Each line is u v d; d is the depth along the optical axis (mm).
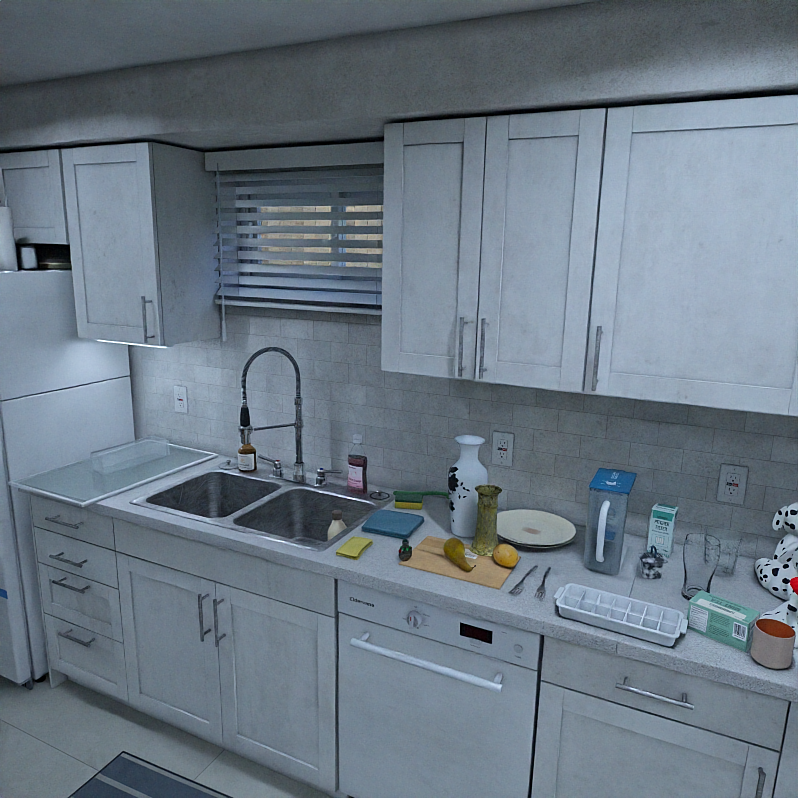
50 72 2194
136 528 2218
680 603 1661
